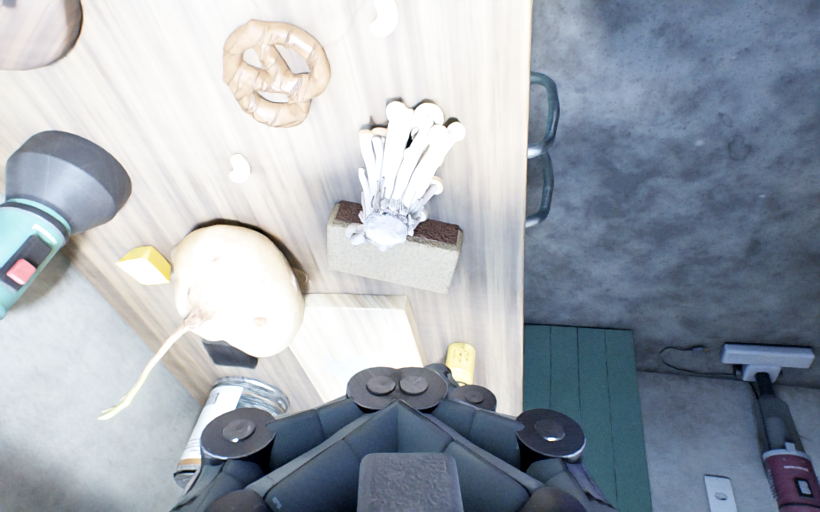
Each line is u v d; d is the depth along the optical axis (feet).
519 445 0.420
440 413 0.443
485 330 1.895
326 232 1.641
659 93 4.261
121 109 1.412
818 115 4.219
